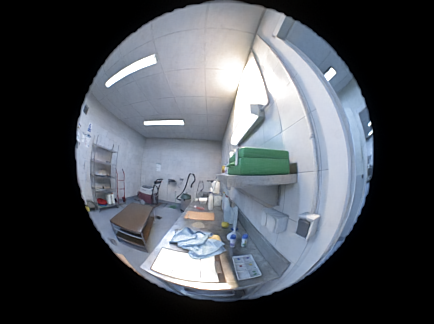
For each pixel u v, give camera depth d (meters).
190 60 0.858
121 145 2.119
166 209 2.648
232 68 1.013
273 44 0.316
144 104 1.570
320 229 0.120
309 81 0.194
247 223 0.631
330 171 0.153
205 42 0.623
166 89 1.310
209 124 2.660
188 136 3.594
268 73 0.469
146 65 0.667
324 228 0.108
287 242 0.229
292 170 0.318
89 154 0.681
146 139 3.621
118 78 0.587
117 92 0.918
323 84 0.147
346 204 0.077
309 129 0.229
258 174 0.290
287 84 0.324
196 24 0.355
